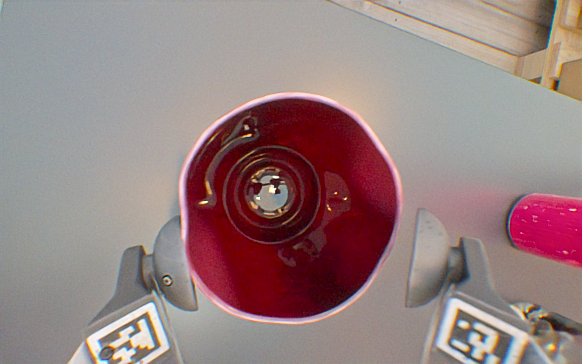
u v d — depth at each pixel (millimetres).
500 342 78
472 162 242
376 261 130
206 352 202
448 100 232
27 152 170
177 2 182
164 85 184
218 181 149
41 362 179
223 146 136
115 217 183
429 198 235
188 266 109
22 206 171
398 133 224
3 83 165
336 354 226
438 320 246
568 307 280
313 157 163
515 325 76
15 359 176
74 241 179
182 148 189
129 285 94
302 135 153
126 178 183
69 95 172
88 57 173
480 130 241
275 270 150
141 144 183
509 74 244
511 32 1114
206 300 200
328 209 167
